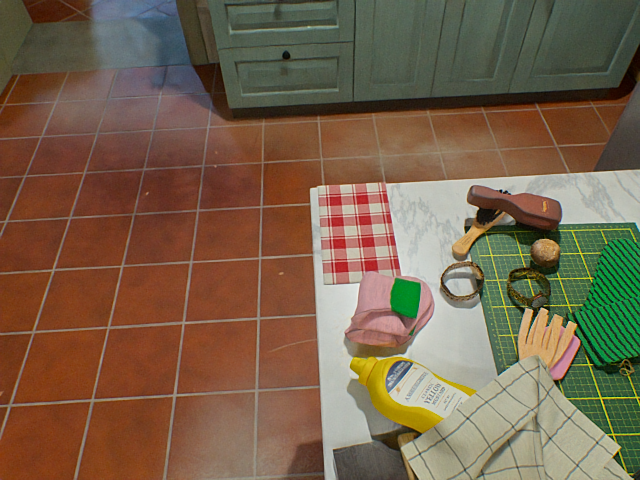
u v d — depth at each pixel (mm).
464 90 2372
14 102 2602
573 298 841
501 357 782
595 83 2380
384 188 998
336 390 760
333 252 910
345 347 801
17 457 1550
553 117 2429
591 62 2293
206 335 1781
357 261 898
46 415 1625
